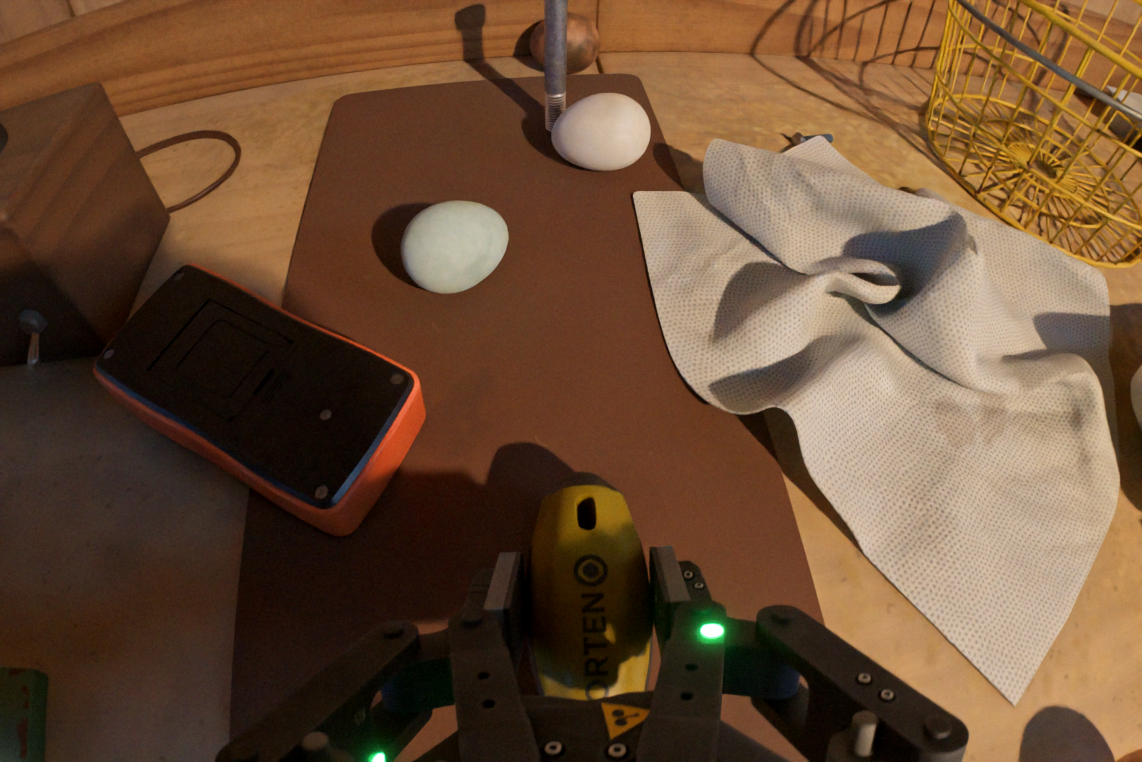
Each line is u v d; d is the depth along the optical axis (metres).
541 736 0.099
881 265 0.256
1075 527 0.213
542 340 0.258
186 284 0.223
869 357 0.240
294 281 0.275
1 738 0.143
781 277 0.285
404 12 0.363
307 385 0.206
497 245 0.256
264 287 0.276
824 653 0.115
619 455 0.229
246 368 0.207
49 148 0.197
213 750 0.164
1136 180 0.380
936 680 0.183
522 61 0.401
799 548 0.209
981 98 0.410
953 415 0.242
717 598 0.199
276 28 0.353
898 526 0.215
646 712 0.104
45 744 0.154
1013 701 0.175
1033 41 0.411
